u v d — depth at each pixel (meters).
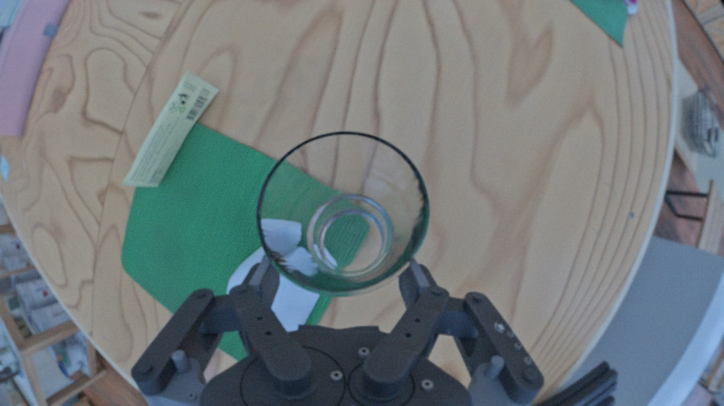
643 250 0.196
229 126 0.305
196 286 0.346
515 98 0.226
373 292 0.296
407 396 0.065
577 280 0.234
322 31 0.263
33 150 0.446
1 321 1.030
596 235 0.220
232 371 0.076
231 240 0.322
